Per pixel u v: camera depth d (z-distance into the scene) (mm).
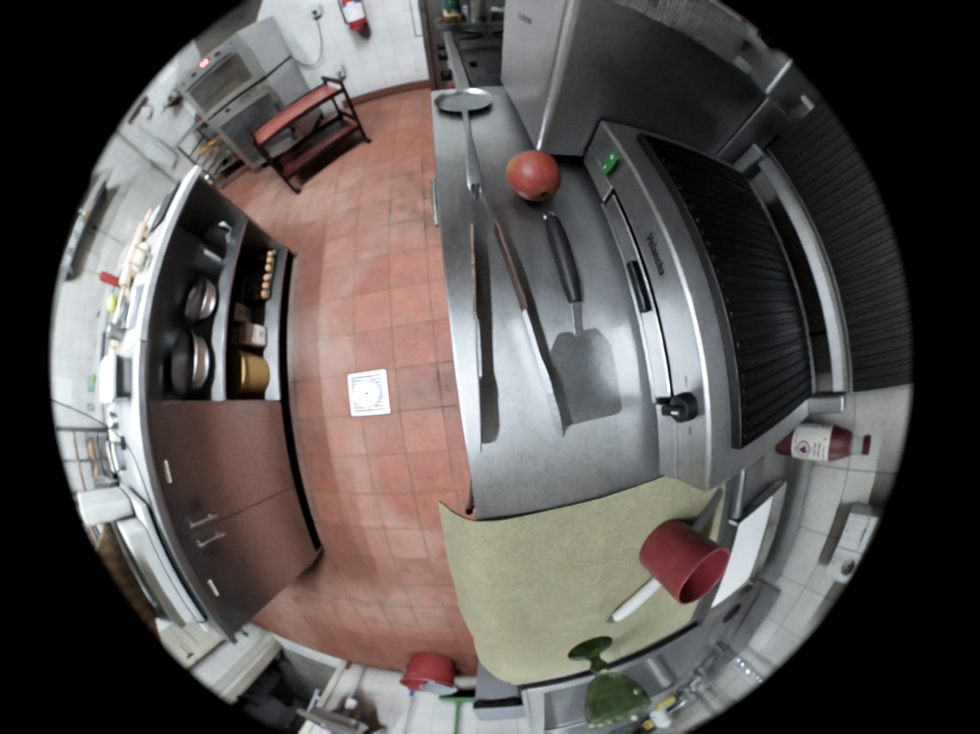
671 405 190
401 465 1090
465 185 293
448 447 1103
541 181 238
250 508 638
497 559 232
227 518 501
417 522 1055
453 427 1114
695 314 171
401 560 1023
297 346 1157
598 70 133
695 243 176
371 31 685
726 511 237
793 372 152
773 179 141
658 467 250
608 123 201
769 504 227
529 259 279
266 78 530
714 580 135
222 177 1395
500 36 428
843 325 88
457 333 269
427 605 981
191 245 641
